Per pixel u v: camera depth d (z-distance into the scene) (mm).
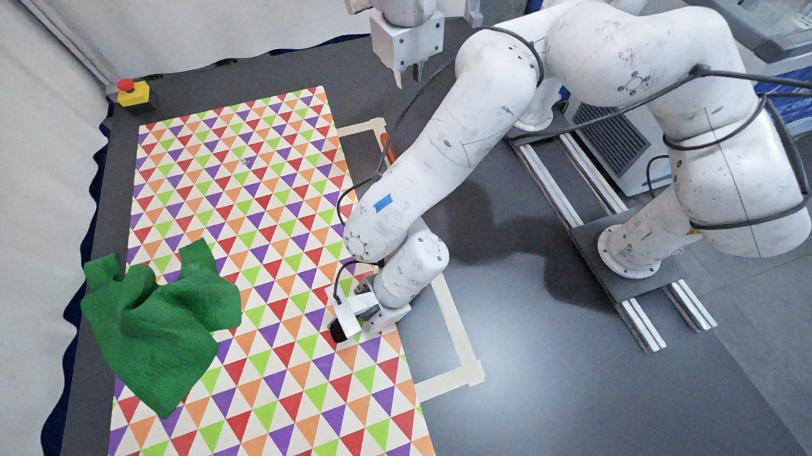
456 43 1098
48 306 637
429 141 385
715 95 326
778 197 327
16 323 548
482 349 625
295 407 578
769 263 1537
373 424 565
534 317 654
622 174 1622
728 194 336
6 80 679
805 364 1324
